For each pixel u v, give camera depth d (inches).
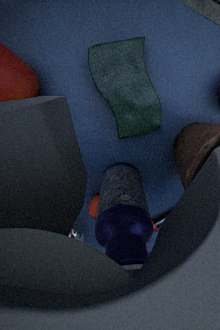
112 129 7.34
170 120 7.68
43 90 5.13
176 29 4.62
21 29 3.69
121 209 5.30
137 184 7.33
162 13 4.17
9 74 3.41
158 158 9.33
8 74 3.40
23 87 3.90
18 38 3.79
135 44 4.24
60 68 4.75
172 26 4.52
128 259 4.26
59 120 1.98
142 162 9.28
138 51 4.43
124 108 5.93
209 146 5.00
